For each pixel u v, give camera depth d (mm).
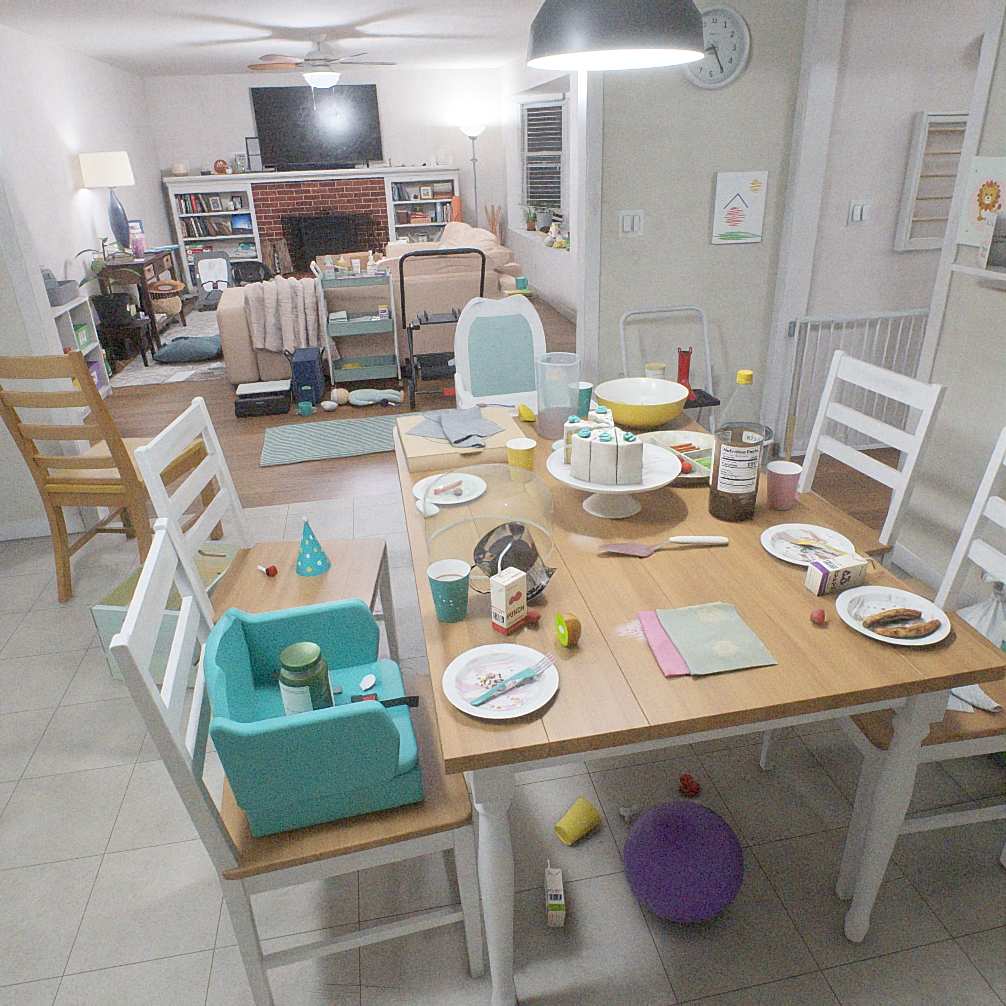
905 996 1421
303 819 1263
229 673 1316
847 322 3657
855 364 2203
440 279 5397
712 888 1462
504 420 2155
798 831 1779
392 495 3619
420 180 9174
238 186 8825
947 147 3381
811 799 1865
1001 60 2161
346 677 1495
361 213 9162
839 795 1873
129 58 6960
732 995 1438
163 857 1769
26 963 1536
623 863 1717
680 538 1520
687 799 1880
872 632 1230
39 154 5434
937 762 1959
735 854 1516
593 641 1255
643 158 3155
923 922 1557
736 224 3328
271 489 3732
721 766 1976
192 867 1742
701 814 1549
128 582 2436
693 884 1455
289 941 1569
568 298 7151
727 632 1236
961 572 1755
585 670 1186
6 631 2659
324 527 3331
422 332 5516
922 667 1163
